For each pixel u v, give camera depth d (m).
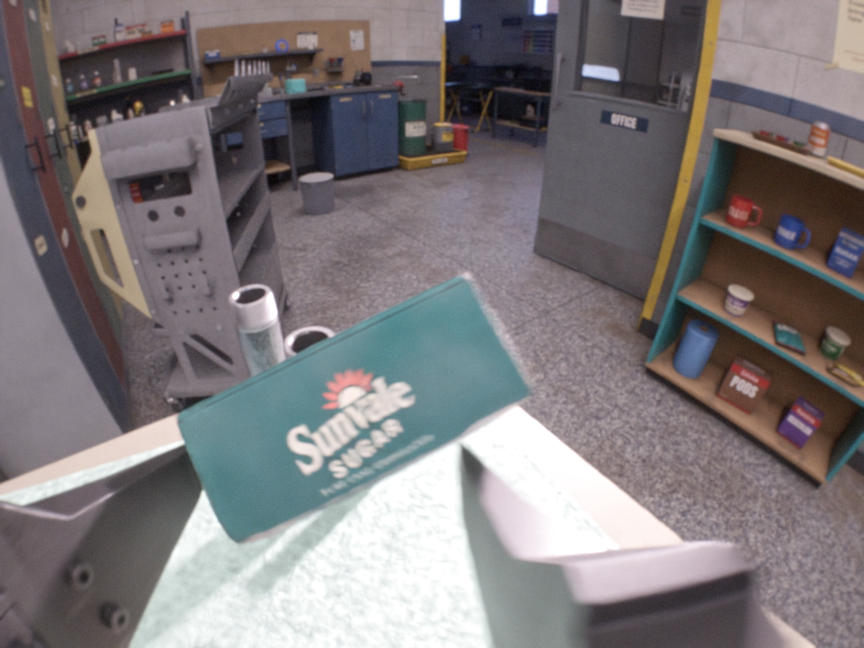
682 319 1.594
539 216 2.424
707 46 1.131
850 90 0.791
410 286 2.200
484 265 2.411
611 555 0.050
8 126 0.678
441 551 0.321
